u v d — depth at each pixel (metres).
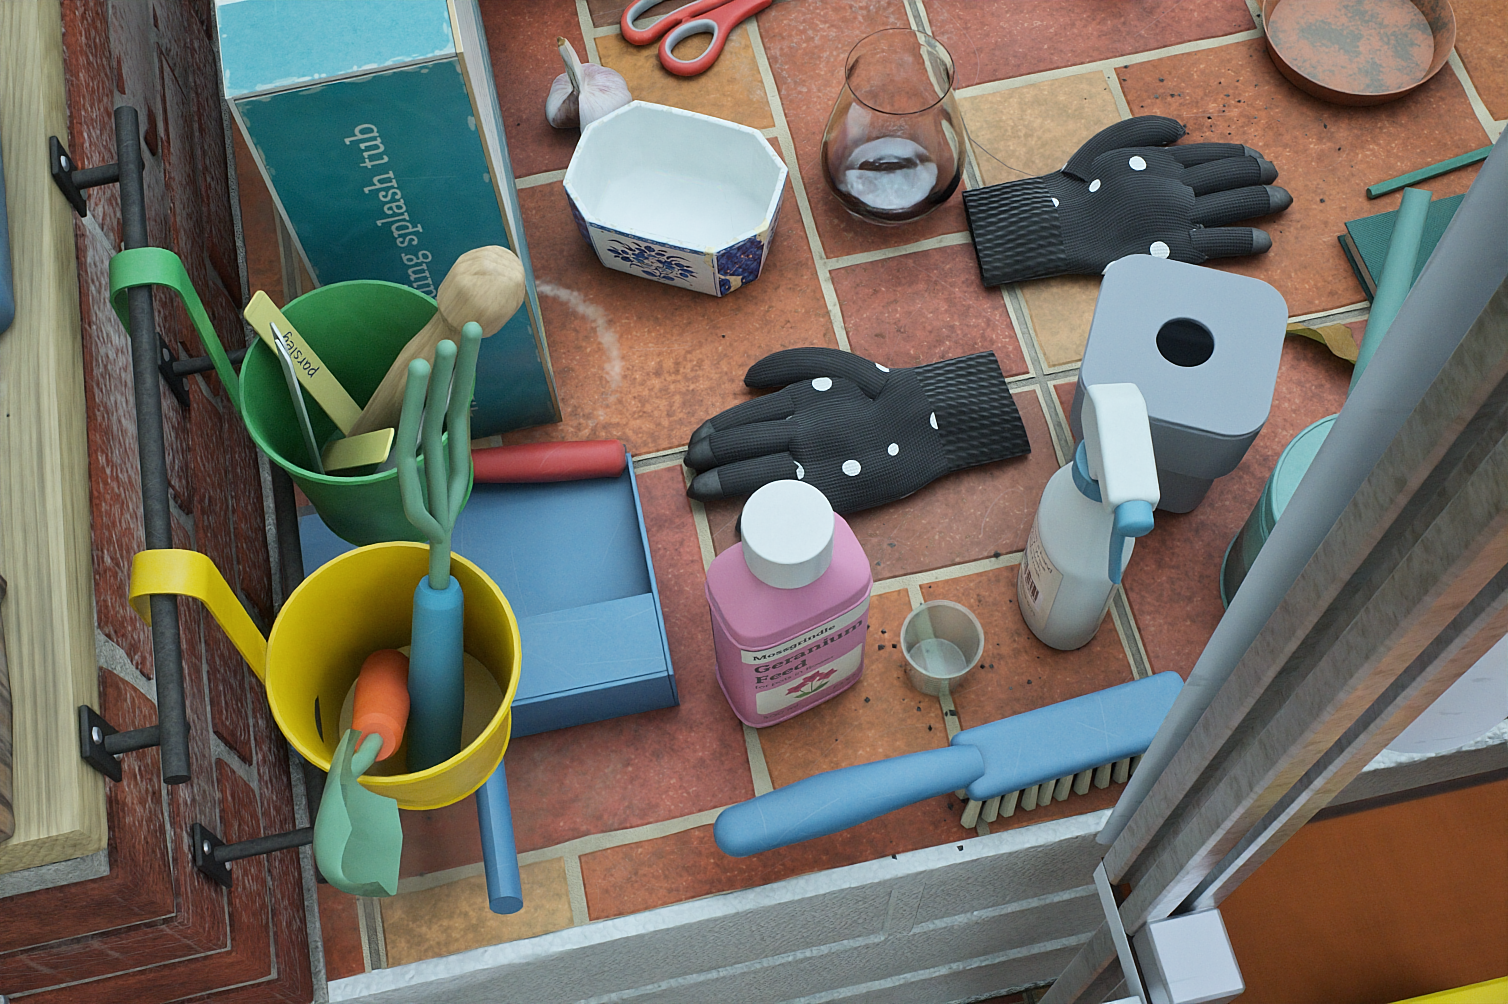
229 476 0.955
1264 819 0.489
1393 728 0.401
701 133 1.066
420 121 0.765
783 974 1.177
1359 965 0.599
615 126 1.067
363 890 0.577
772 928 1.023
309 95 0.735
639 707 0.947
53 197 0.690
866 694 0.954
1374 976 0.597
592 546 0.998
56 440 0.636
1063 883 1.090
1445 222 1.048
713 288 1.056
